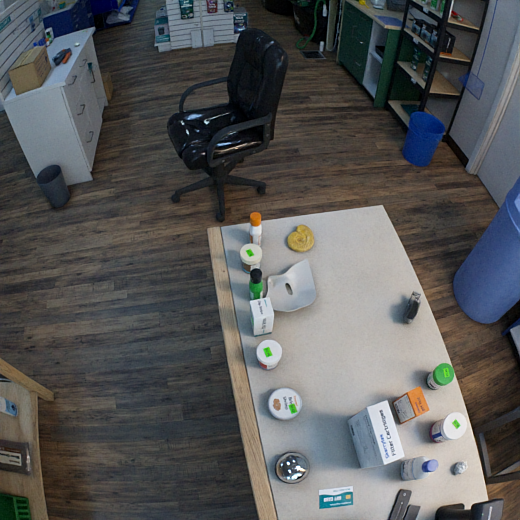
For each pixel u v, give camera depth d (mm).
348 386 902
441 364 848
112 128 3067
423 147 2590
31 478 1227
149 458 1533
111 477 1453
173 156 2796
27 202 2549
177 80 3555
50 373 1766
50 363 1802
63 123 2192
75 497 1356
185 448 1576
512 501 1215
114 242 2307
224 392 1756
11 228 2393
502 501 510
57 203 2462
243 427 843
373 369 927
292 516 698
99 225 2393
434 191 2591
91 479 1432
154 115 3157
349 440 814
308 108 3199
